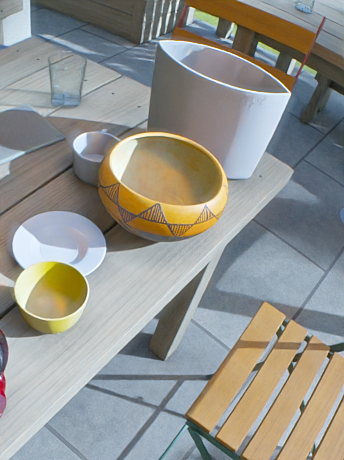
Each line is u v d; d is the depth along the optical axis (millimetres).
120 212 640
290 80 1095
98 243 694
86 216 741
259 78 657
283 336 990
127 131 852
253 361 962
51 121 854
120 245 716
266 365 959
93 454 1348
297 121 2089
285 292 1604
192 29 2505
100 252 685
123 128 848
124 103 888
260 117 647
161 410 1407
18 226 730
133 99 896
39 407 602
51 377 620
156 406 1412
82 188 770
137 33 2307
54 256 697
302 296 1599
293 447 882
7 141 814
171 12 2331
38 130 829
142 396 1425
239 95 617
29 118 847
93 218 740
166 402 1418
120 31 2382
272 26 1039
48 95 896
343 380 946
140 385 1441
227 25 2382
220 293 1592
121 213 640
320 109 2119
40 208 748
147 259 705
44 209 747
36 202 754
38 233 707
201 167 703
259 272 1638
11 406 602
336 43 1118
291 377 947
